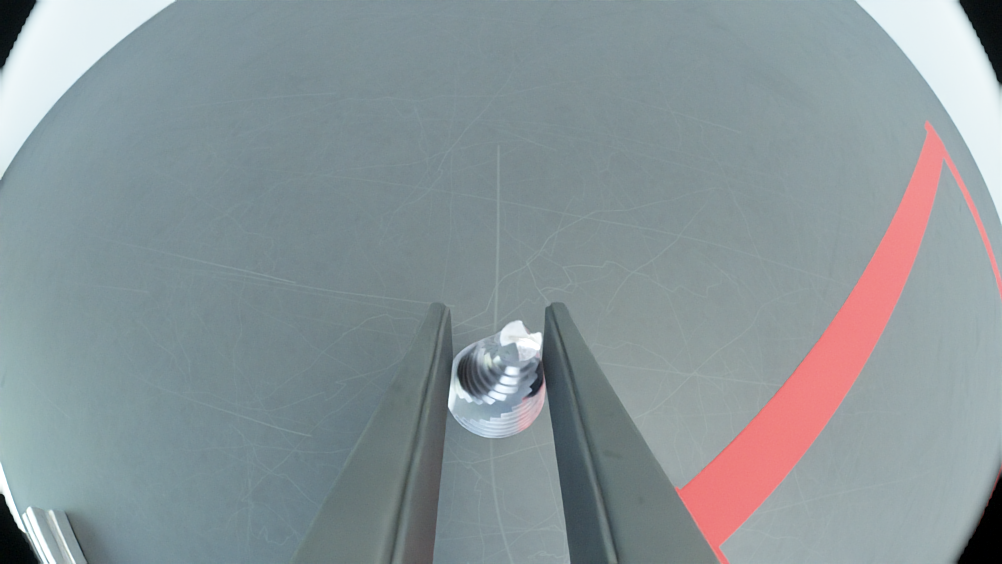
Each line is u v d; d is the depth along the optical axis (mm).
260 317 159
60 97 213
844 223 198
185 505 126
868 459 148
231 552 122
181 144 189
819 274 184
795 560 130
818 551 131
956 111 304
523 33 228
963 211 235
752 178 201
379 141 192
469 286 170
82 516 108
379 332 161
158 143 189
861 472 145
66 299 150
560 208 185
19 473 97
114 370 142
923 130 270
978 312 190
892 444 150
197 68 213
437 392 75
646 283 175
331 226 175
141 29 240
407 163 188
